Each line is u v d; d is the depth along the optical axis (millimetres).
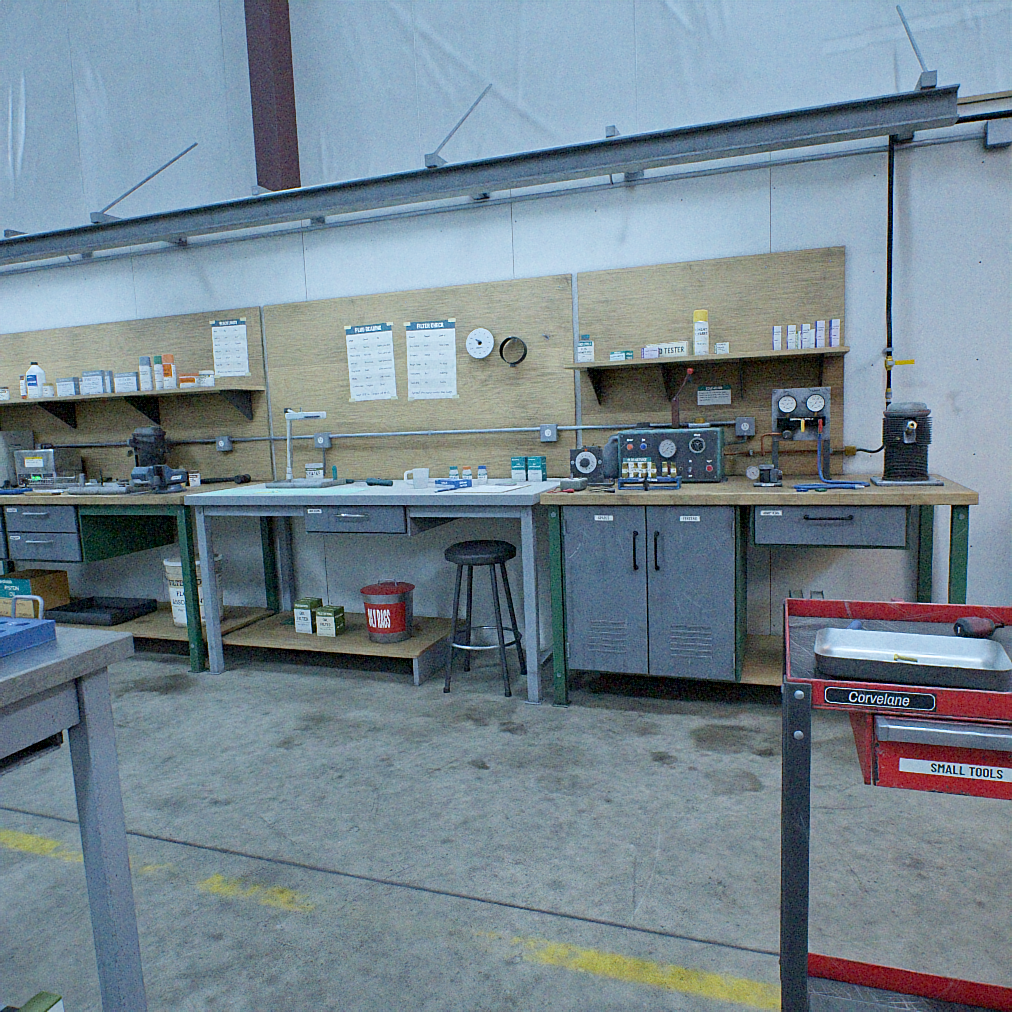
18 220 5242
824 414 3198
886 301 3244
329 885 2076
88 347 4794
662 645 3077
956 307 3215
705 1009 1591
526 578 3255
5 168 5218
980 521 3289
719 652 3004
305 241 4206
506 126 4028
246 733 3126
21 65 5064
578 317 3737
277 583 4568
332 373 4234
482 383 3948
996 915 1836
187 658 4173
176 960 1803
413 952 1801
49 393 4649
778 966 1704
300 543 4476
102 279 4714
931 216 3201
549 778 2636
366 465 4238
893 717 965
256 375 4402
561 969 1726
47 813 2527
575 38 3857
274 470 4470
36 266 4879
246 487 4097
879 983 1442
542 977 1704
